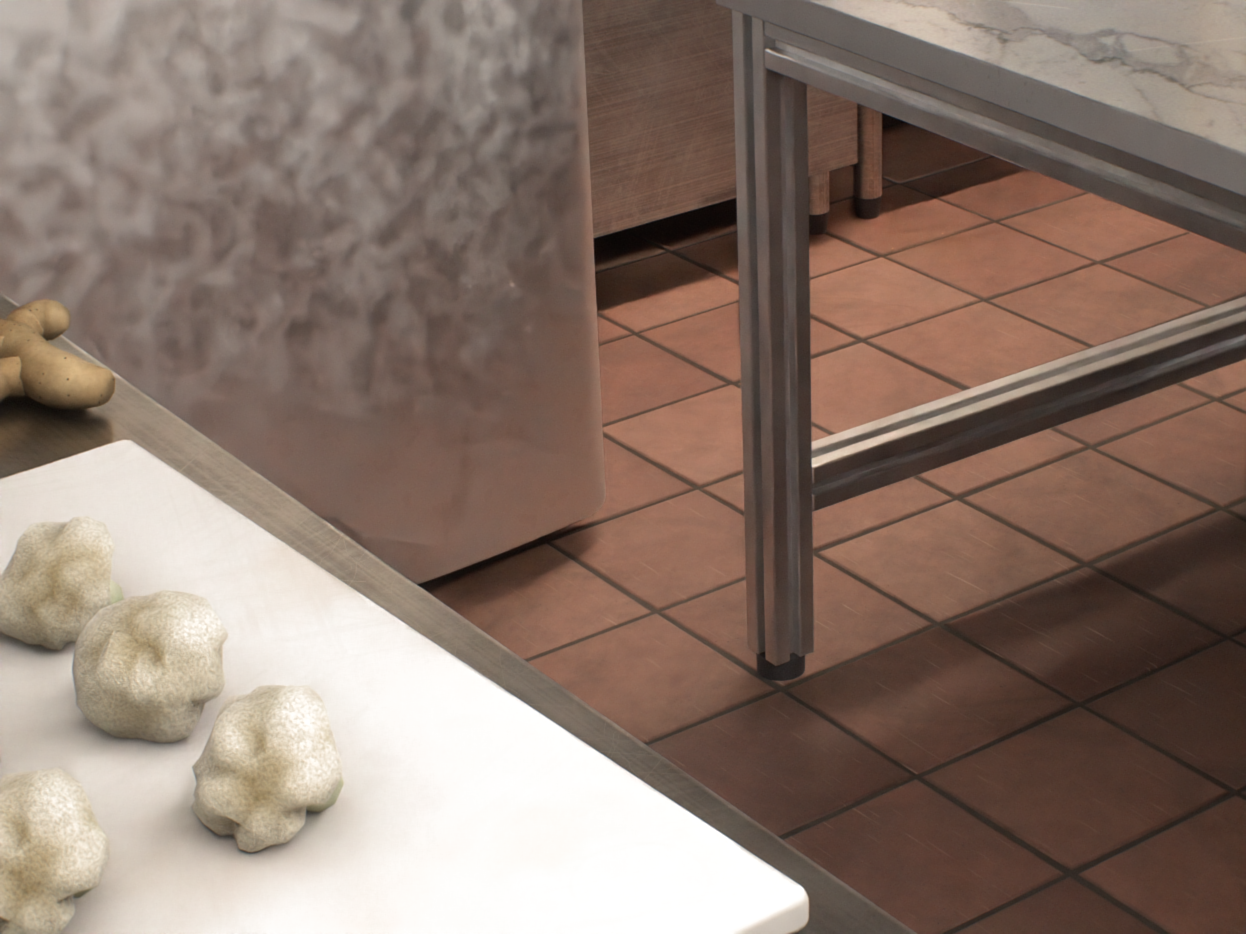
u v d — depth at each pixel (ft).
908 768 8.368
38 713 2.953
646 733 8.604
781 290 8.272
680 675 8.923
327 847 2.698
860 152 12.478
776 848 2.754
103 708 2.856
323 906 2.606
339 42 8.381
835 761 8.410
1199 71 6.913
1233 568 9.434
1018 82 6.958
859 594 9.374
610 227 11.596
